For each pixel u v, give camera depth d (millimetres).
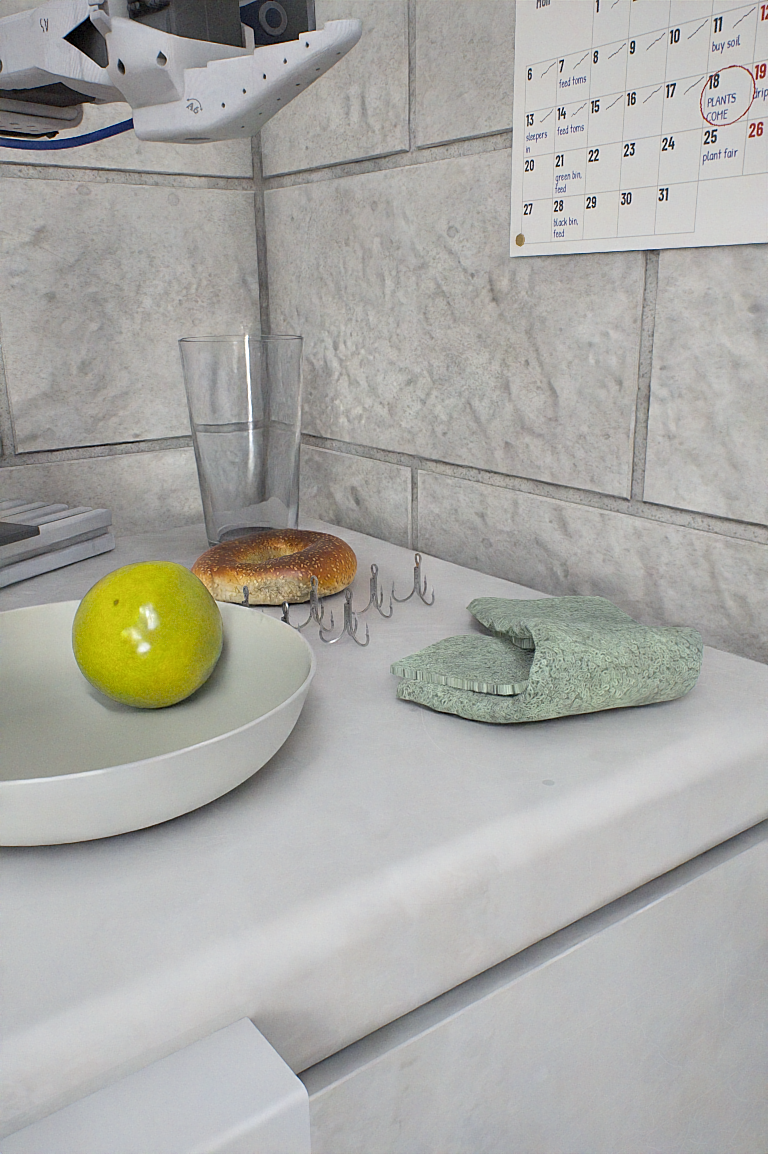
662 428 580
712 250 532
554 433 651
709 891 436
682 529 582
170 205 848
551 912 364
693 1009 450
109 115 803
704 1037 462
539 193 622
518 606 543
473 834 345
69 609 477
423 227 720
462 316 704
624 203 571
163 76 344
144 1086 263
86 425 848
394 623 560
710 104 516
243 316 912
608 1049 415
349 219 792
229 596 588
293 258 870
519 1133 390
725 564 562
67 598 616
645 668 428
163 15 342
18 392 808
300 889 314
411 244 735
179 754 319
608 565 634
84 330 829
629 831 382
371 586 567
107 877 322
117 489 877
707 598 576
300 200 844
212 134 358
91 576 663
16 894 315
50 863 331
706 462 559
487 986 364
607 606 545
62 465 843
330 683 477
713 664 493
